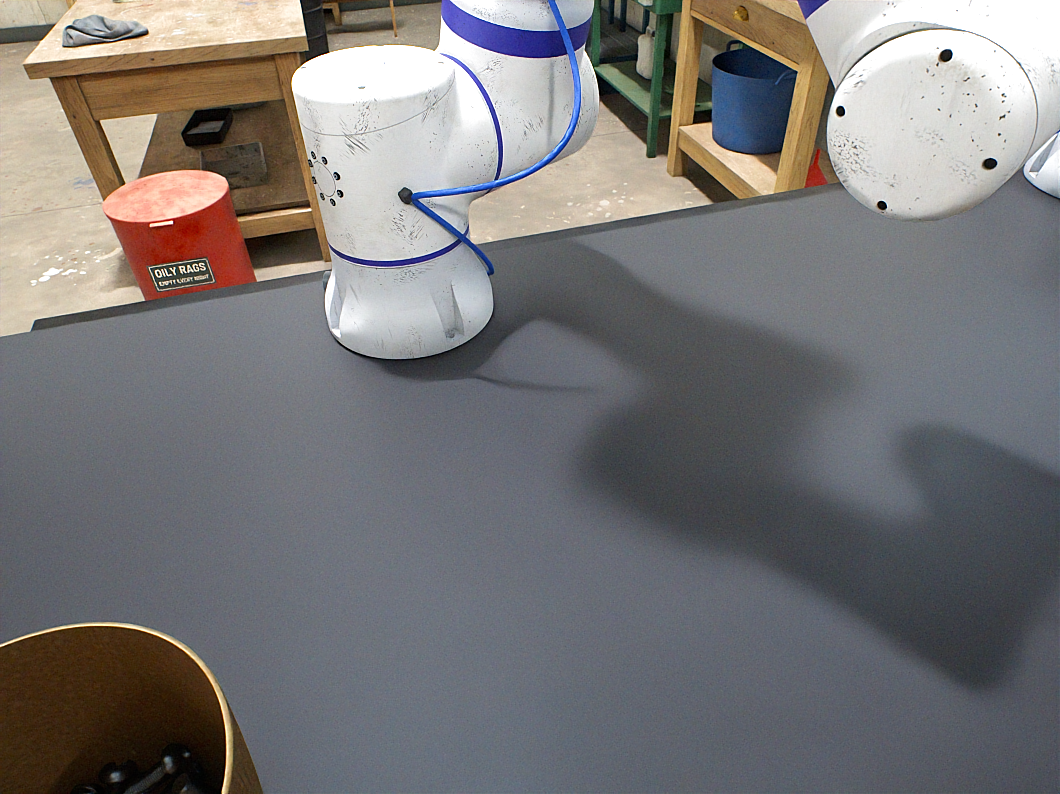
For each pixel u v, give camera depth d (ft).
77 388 2.592
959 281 2.971
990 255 3.121
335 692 1.698
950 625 1.787
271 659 1.767
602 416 2.404
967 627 1.782
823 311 2.834
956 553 1.950
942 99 1.177
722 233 3.333
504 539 2.026
